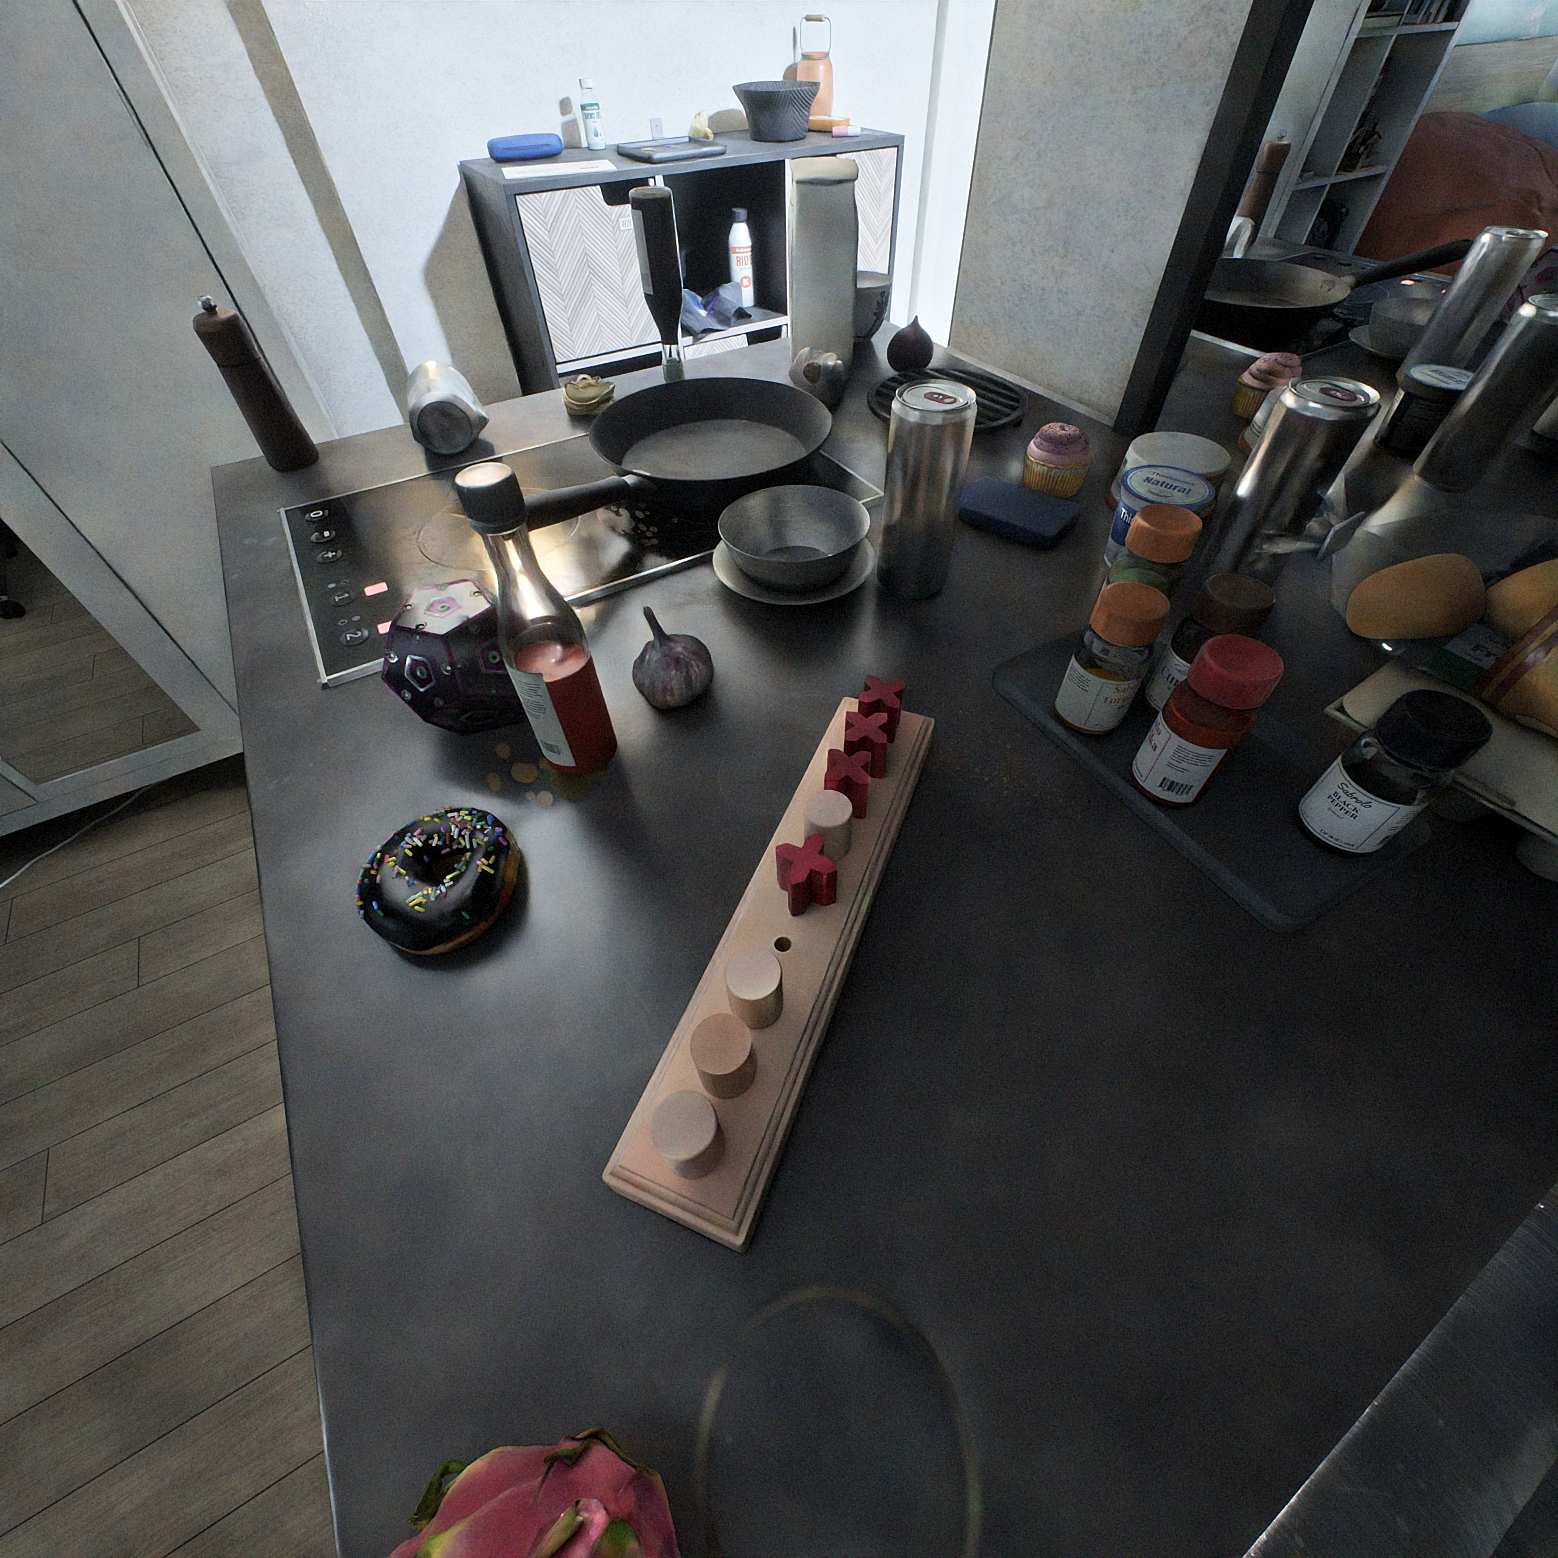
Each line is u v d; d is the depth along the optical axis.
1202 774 0.381
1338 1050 0.320
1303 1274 0.266
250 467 0.733
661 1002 0.341
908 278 2.248
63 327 1.018
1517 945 0.352
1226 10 0.546
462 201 1.511
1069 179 0.703
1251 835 0.400
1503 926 0.359
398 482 0.694
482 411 0.763
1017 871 0.387
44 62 0.869
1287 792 0.420
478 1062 0.324
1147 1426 0.239
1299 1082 0.311
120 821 1.577
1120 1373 0.248
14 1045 1.244
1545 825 0.356
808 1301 0.263
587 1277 0.269
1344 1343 0.252
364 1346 0.257
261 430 0.694
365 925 0.372
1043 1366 0.249
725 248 1.890
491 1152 0.298
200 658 1.394
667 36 1.570
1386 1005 0.333
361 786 0.437
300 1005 0.343
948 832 0.405
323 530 0.632
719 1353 0.253
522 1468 0.194
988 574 0.578
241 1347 0.961
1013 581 0.571
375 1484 0.233
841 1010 0.337
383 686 0.499
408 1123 0.307
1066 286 0.751
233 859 1.502
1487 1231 0.273
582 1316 0.261
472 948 0.362
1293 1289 0.263
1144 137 0.630
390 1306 0.264
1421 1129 0.298
